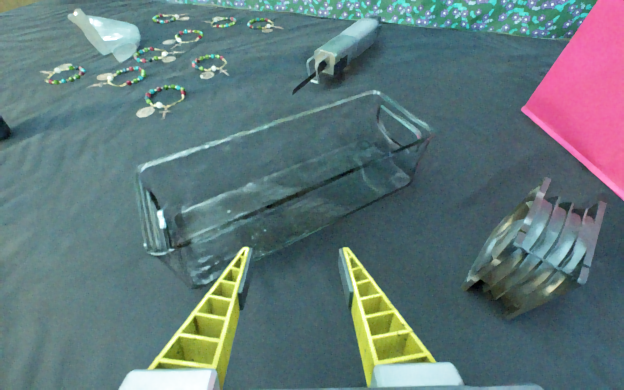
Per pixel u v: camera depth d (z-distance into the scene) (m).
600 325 0.207
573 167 0.320
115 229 0.269
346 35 0.446
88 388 0.184
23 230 0.269
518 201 0.287
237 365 0.192
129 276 0.237
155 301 0.222
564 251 0.167
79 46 0.577
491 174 0.314
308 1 0.680
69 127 0.384
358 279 0.138
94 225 0.272
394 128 0.374
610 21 0.280
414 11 0.618
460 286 0.228
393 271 0.237
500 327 0.207
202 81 0.469
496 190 0.298
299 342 0.201
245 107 0.413
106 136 0.369
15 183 0.312
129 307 0.219
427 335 0.203
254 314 0.215
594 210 0.186
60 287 0.231
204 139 0.362
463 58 0.518
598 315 0.211
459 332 0.205
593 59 0.299
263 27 0.630
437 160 0.330
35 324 0.211
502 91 0.436
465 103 0.414
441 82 0.458
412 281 0.231
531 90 0.437
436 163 0.327
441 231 0.264
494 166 0.322
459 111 0.400
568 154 0.335
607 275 0.233
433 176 0.313
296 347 0.199
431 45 0.561
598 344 0.198
